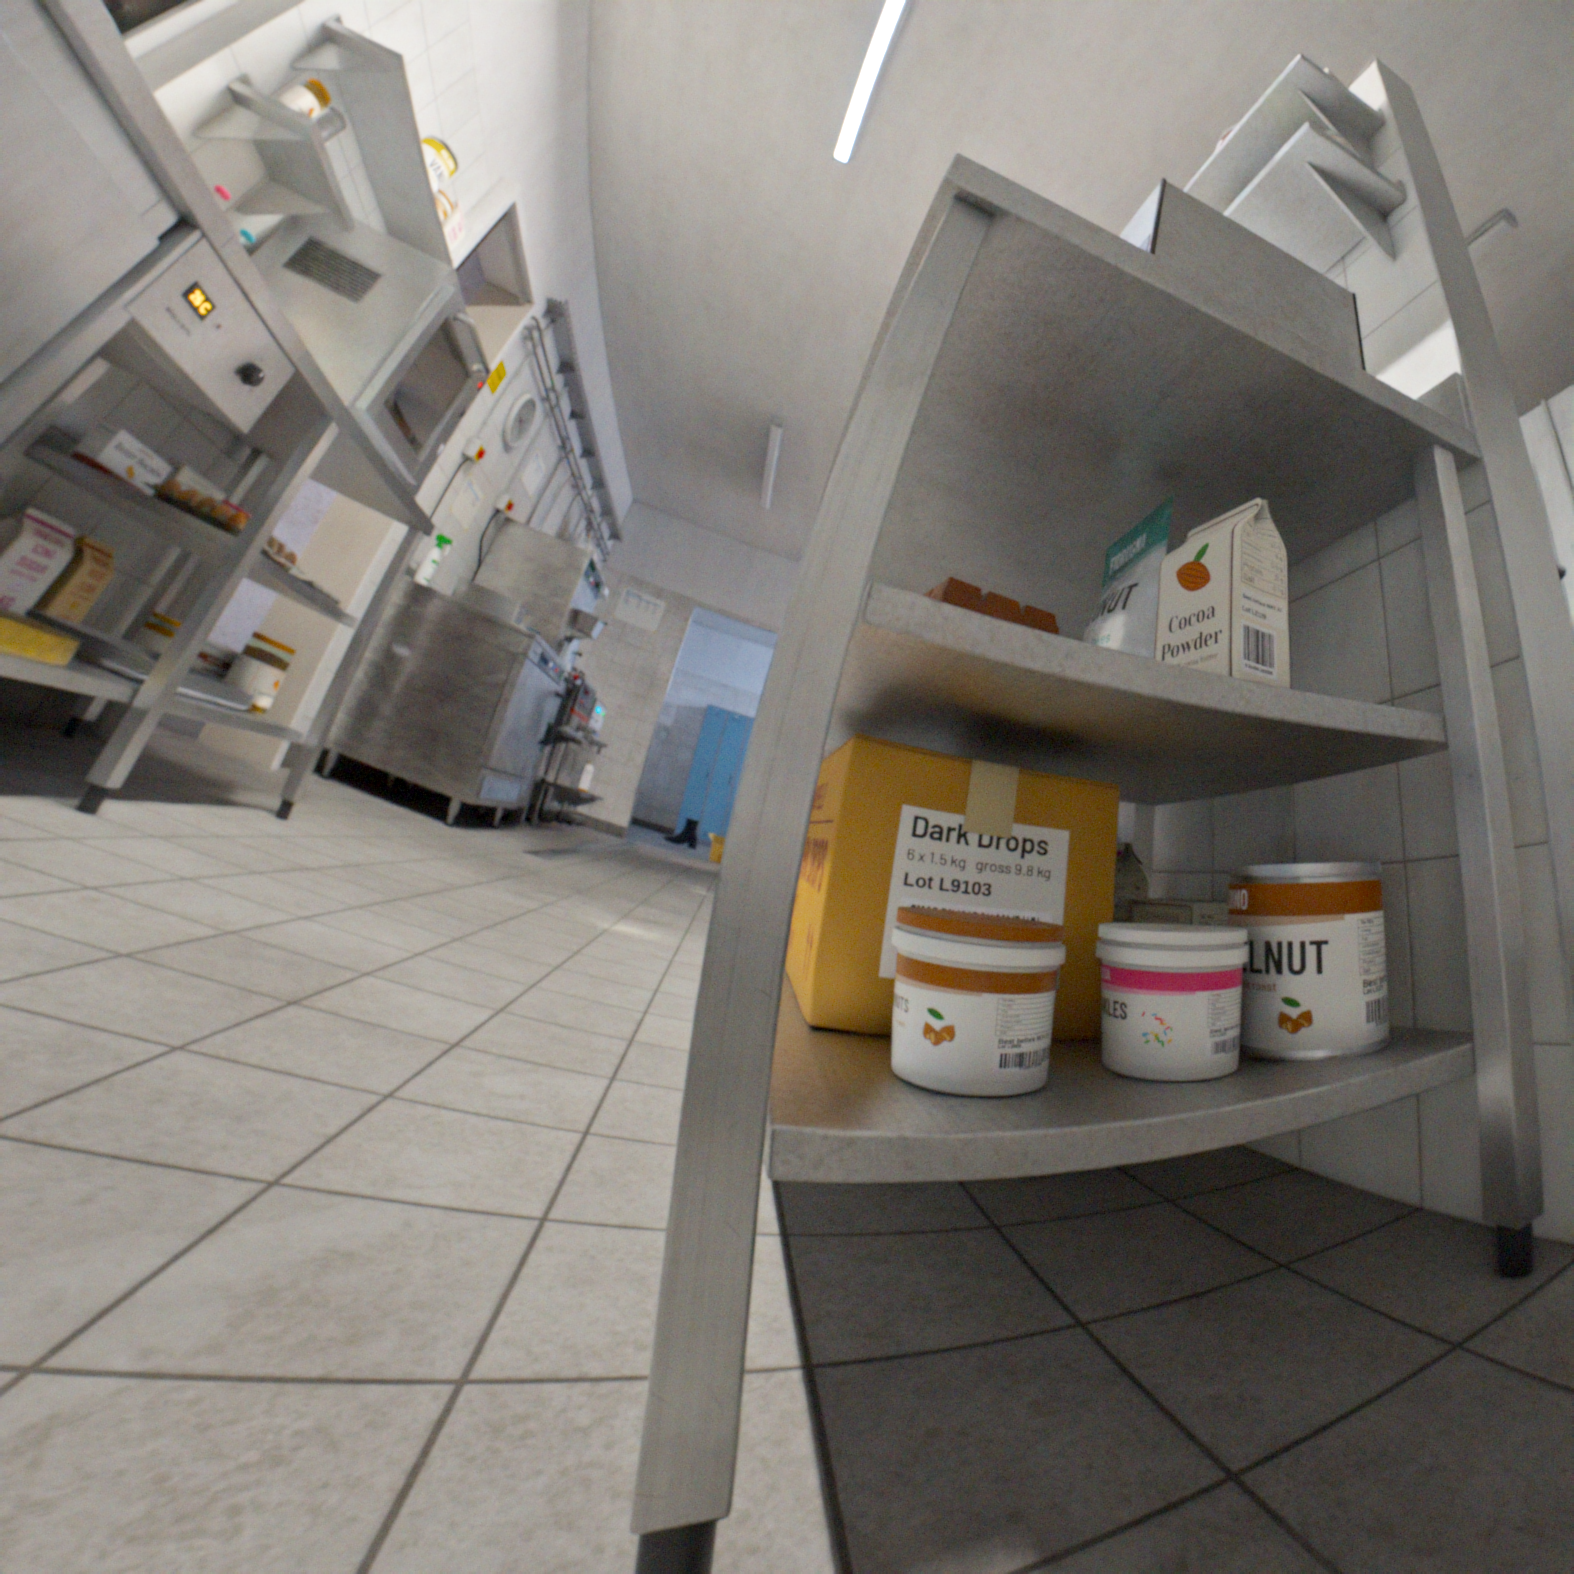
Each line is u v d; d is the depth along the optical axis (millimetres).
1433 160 1406
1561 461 2915
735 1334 122
